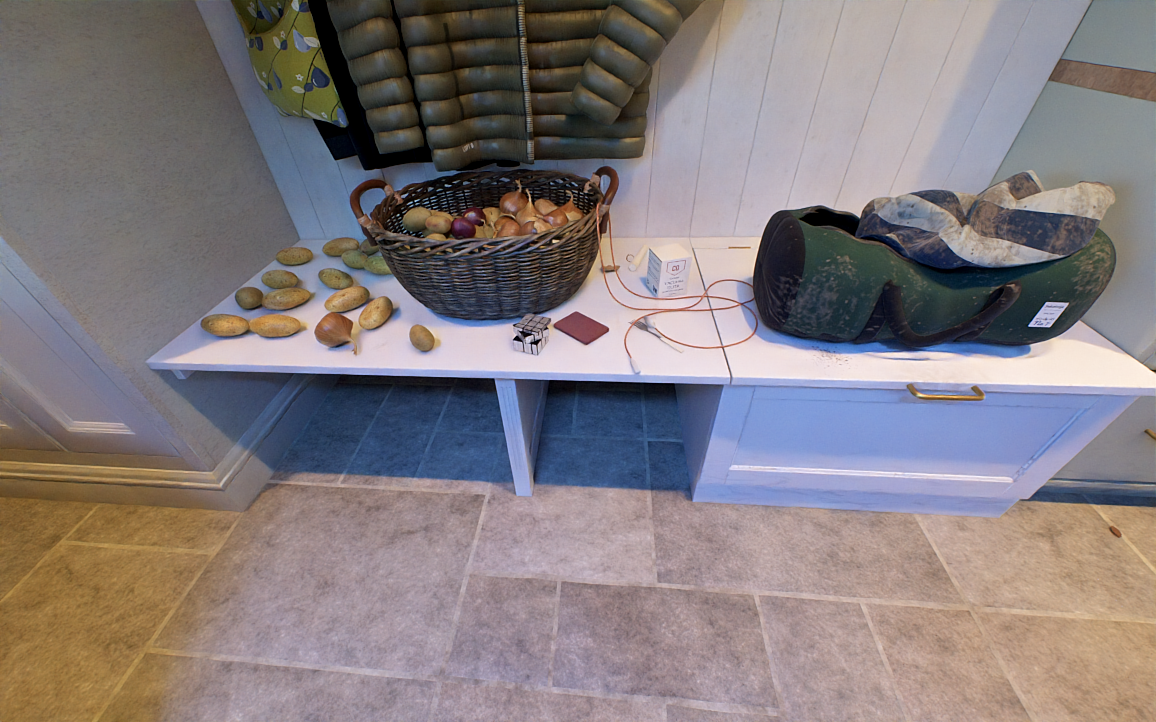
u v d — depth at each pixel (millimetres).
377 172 1304
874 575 1029
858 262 780
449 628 984
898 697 853
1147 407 913
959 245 736
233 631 1001
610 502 1209
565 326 993
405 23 923
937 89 1055
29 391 1017
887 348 898
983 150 1126
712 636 948
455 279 912
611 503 1206
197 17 1088
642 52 918
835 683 874
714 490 1157
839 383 841
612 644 945
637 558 1086
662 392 1529
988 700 843
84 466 1197
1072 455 945
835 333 860
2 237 748
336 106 1086
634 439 1375
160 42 1001
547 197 1305
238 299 1089
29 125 779
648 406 1481
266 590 1068
